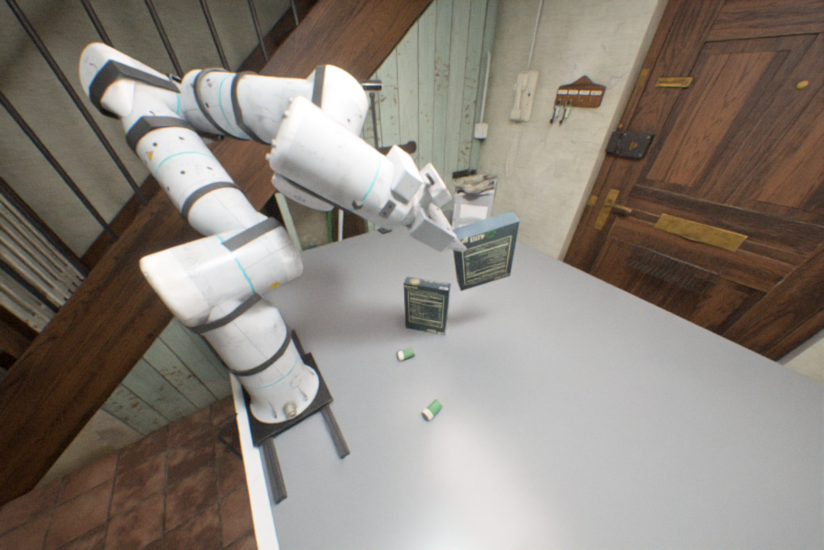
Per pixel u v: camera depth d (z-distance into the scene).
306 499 0.512
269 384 0.543
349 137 0.341
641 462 0.564
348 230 1.876
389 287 1.048
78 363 1.070
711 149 0.998
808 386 0.708
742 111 0.911
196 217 0.436
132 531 1.102
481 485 0.531
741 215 0.996
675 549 0.458
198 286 0.376
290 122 0.296
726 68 0.905
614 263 1.419
